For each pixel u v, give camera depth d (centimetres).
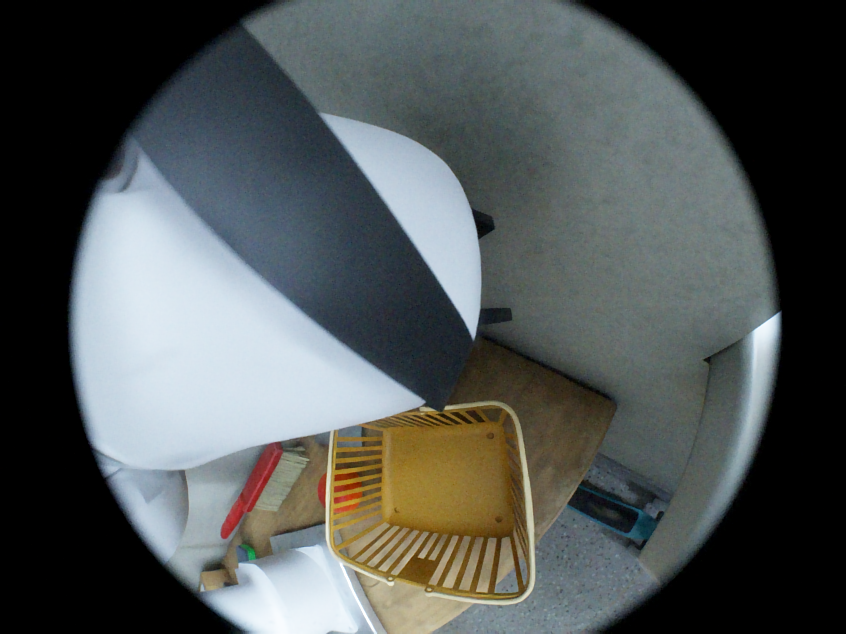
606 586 25.6
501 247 9.5
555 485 13.1
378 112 5.9
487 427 17.8
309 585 10.6
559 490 12.7
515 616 32.4
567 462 13.6
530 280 10.2
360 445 22.6
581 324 10.2
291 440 25.9
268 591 7.8
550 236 7.0
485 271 12.3
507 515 13.0
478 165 6.2
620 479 48.5
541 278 9.5
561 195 5.3
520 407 17.9
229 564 17.9
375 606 11.0
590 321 9.4
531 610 32.1
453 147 6.1
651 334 6.6
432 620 8.9
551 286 9.4
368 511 18.2
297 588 9.5
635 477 45.6
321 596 10.1
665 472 20.9
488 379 20.7
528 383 18.7
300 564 12.9
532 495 13.5
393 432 21.6
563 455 14.1
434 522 15.0
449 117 5.0
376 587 12.6
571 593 30.6
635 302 6.3
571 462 13.5
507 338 19.9
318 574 12.6
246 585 7.3
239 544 20.4
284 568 11.3
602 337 9.6
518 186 6.0
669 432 11.0
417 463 18.9
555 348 14.8
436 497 16.3
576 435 14.4
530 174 5.4
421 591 11.3
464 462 17.2
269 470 20.4
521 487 9.2
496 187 6.7
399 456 20.0
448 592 6.8
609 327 8.6
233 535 22.0
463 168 6.7
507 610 35.6
